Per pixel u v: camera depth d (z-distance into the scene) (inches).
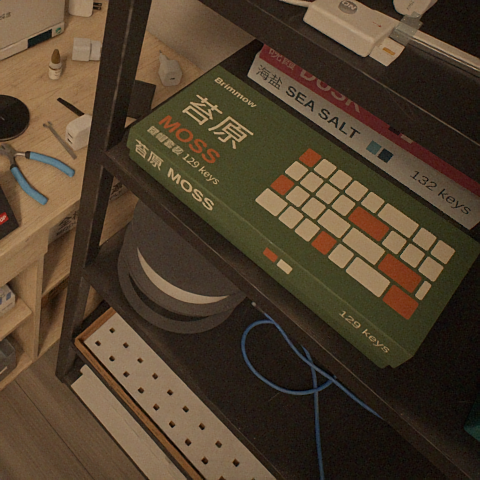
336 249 21.42
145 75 39.91
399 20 15.76
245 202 22.47
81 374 52.85
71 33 42.15
